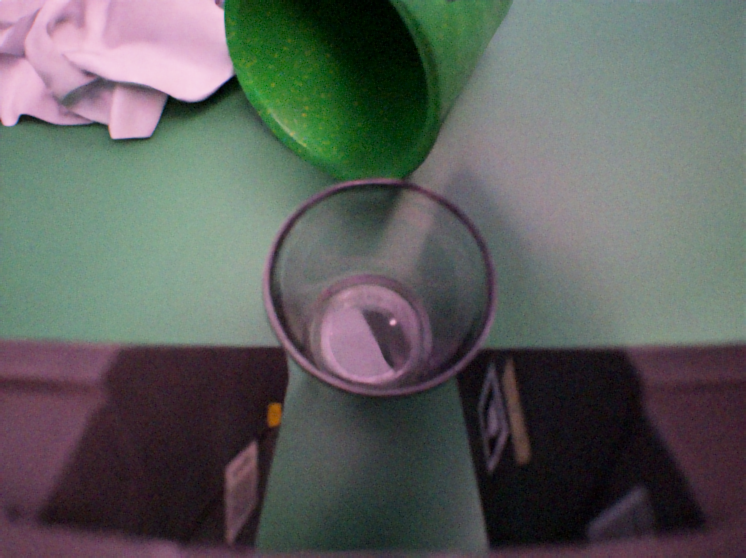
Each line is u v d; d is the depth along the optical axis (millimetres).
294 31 175
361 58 197
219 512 70
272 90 178
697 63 228
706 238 188
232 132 188
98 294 161
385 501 145
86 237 168
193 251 169
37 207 171
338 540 140
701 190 197
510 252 178
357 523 143
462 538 143
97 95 176
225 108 192
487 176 189
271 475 146
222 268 168
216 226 173
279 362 121
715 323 175
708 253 186
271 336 161
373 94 195
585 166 195
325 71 189
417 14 120
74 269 163
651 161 200
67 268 163
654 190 194
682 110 213
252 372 94
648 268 181
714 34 240
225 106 192
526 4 229
